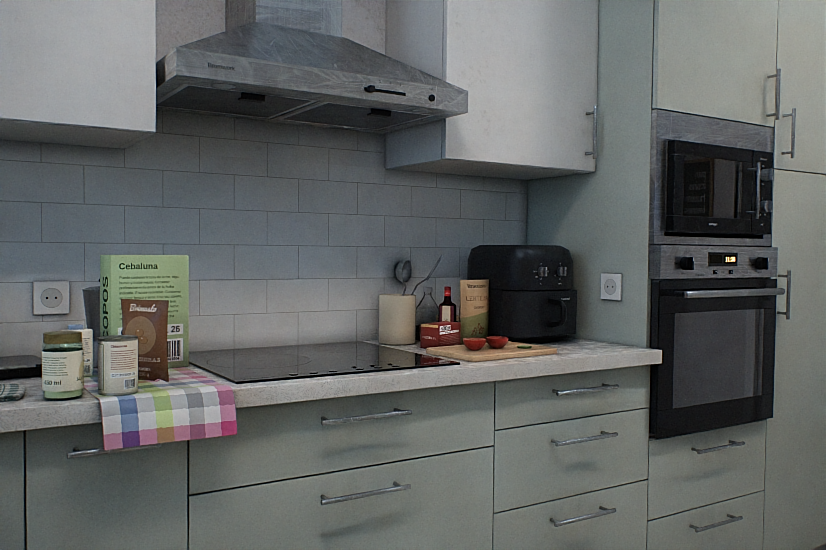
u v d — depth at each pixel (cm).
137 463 151.7
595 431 220.4
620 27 240.4
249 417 163.9
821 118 276.3
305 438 171.2
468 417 195.5
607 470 223.7
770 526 268.9
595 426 220.3
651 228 231.3
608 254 245.8
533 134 235.0
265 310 225.8
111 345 148.0
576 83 243.8
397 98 194.3
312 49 192.7
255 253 223.4
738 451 257.3
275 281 227.1
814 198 275.8
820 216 278.3
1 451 138.7
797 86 267.5
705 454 247.9
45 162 192.8
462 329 235.6
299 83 179.8
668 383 232.8
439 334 224.0
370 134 242.4
